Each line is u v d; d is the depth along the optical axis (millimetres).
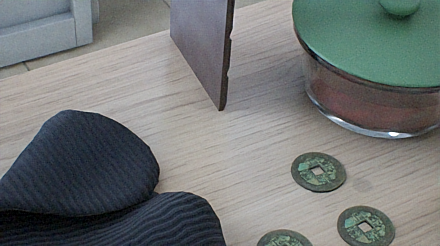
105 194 393
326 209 409
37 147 407
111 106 454
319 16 436
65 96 457
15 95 456
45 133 416
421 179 426
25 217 389
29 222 387
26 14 1590
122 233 376
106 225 388
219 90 446
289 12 523
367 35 425
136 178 407
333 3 445
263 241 391
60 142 412
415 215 409
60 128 421
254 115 454
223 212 404
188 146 435
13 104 451
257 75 478
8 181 385
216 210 405
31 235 381
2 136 433
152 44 494
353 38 424
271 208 407
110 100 457
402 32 428
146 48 491
